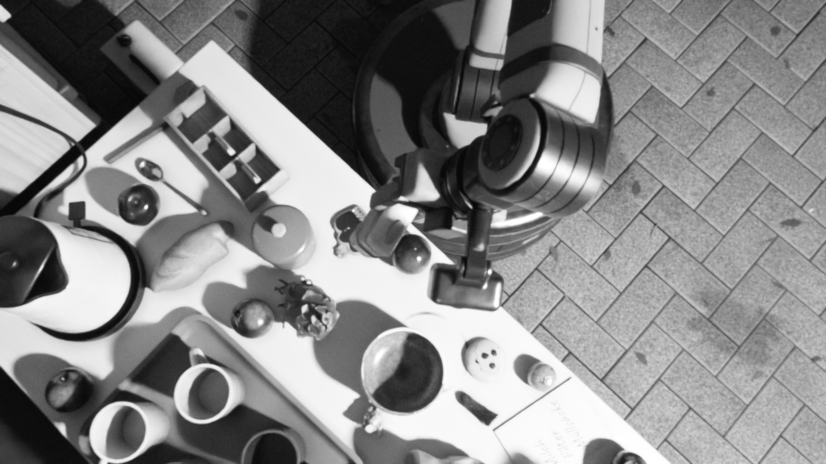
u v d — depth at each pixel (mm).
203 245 995
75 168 1070
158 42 1694
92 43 1947
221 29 1965
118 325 993
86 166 1052
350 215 1051
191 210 1057
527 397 1001
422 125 1380
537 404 995
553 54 520
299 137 1088
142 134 1084
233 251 1043
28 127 947
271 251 954
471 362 997
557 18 531
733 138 1912
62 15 1967
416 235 1006
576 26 530
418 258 986
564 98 525
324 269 1039
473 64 1164
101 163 1072
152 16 1975
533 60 528
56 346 1007
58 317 887
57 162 1342
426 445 983
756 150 1906
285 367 1005
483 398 999
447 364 1010
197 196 1063
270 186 1031
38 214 1052
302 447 933
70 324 927
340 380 1002
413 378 991
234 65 1114
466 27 1486
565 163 503
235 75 1110
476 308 609
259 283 1033
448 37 1479
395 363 995
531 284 1806
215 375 992
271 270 1038
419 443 983
